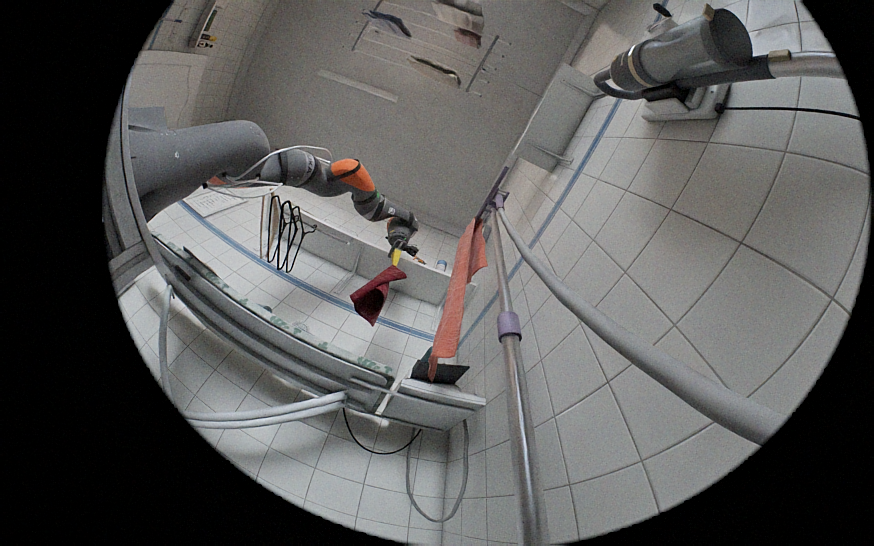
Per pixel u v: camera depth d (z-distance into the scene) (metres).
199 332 0.419
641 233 0.398
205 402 0.228
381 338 0.900
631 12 0.864
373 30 1.689
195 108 1.300
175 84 0.855
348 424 0.485
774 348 0.108
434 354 0.336
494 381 0.582
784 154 0.172
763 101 0.211
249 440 0.229
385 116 1.954
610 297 0.393
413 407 0.471
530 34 1.742
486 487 0.285
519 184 1.508
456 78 1.381
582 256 0.543
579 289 0.490
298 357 0.416
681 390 0.090
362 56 1.766
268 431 0.306
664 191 0.383
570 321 0.458
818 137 0.118
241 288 0.708
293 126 1.939
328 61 1.758
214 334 0.463
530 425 0.184
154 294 0.347
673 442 0.132
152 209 0.184
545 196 0.975
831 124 0.094
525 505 0.088
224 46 1.248
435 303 1.262
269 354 0.426
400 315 1.080
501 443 0.376
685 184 0.340
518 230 1.095
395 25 1.289
